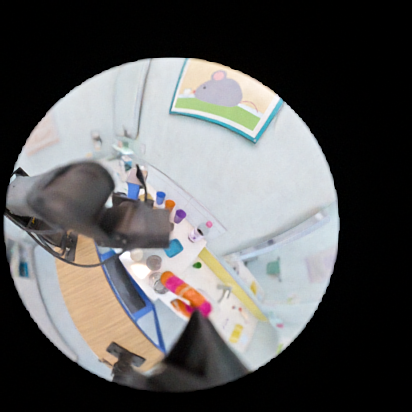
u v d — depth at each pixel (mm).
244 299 498
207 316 69
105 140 645
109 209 106
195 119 199
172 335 631
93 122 366
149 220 94
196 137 254
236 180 255
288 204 139
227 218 370
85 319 146
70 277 214
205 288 587
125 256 370
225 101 89
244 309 508
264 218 231
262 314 356
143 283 330
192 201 471
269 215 211
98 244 117
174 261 427
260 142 120
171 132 302
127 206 112
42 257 481
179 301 107
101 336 129
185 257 454
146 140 433
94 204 53
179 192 505
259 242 282
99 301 221
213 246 536
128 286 714
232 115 115
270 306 273
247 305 494
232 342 286
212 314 516
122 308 244
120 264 810
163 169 498
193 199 458
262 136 104
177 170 431
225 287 523
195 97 123
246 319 438
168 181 518
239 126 128
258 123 83
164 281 141
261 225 251
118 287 674
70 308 139
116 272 749
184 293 106
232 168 241
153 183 645
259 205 229
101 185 58
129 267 350
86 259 291
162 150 410
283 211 161
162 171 514
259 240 279
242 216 306
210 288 594
